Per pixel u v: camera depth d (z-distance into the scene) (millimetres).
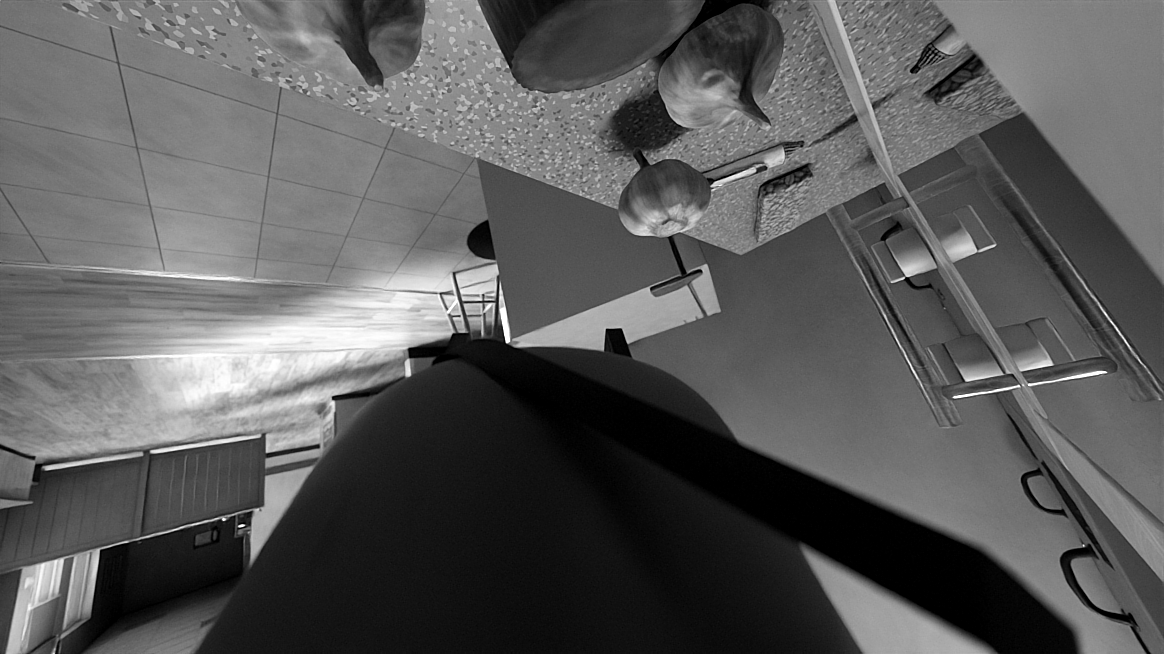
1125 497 107
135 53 857
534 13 81
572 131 221
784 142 283
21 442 3208
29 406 2550
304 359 3013
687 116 185
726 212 372
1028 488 859
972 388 225
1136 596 301
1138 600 301
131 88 921
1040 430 245
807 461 1266
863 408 1159
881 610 1107
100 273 1508
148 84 922
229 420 4270
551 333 858
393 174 1398
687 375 1613
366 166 1331
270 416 4581
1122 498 110
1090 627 836
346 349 3032
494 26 94
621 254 750
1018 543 919
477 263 2211
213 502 4884
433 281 2290
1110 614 525
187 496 4756
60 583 5653
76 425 3149
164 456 4754
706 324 1558
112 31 809
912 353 244
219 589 9479
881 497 1118
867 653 1127
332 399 4368
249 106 1034
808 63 215
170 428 3970
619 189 290
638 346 1814
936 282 626
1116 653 810
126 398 2855
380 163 1334
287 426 5430
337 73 122
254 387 3370
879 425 1129
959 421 229
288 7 101
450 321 2392
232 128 1080
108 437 3716
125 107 958
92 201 1191
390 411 50
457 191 1574
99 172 1105
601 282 757
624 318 893
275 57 147
